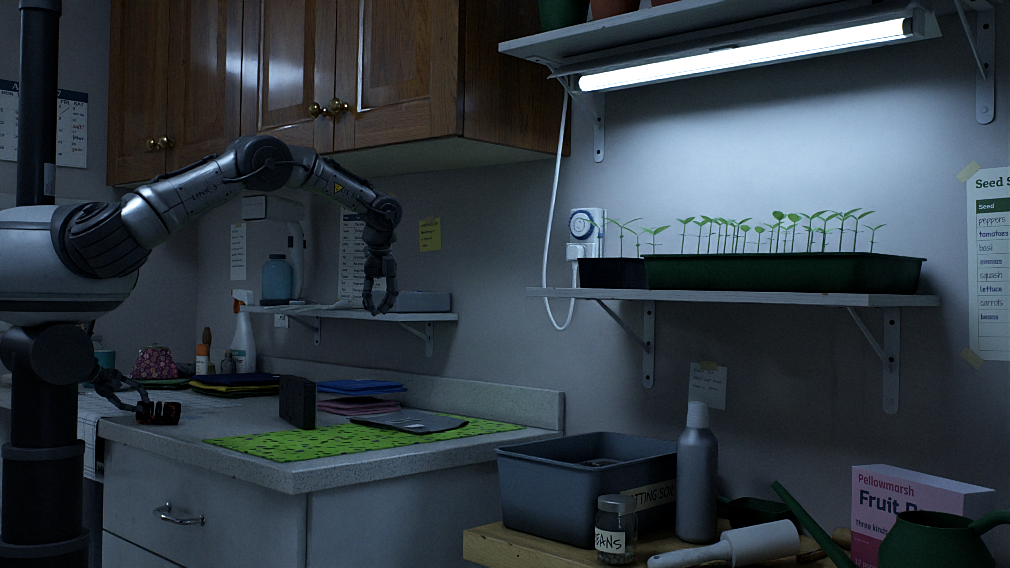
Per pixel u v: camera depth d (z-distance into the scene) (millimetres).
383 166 2107
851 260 1219
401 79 1765
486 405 2006
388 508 1562
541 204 1939
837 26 1367
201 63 2306
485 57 1704
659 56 1488
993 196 1333
